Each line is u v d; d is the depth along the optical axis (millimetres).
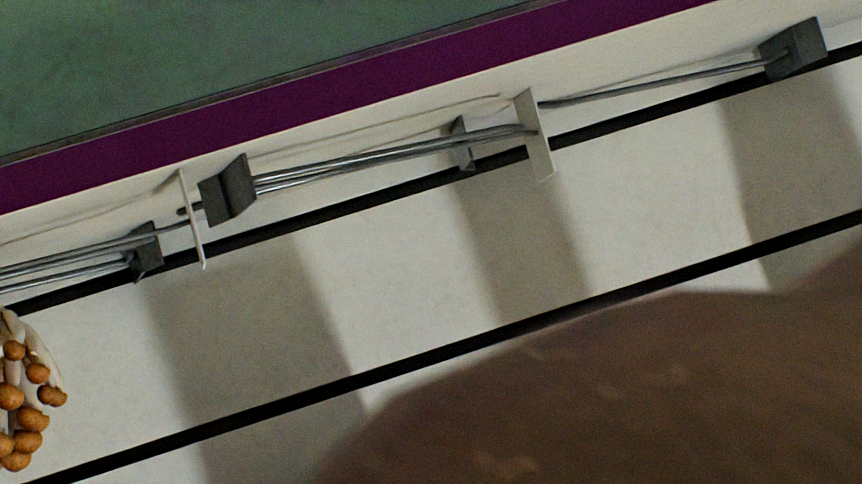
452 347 1430
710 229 1460
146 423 1378
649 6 1241
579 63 1296
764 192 1470
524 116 1334
